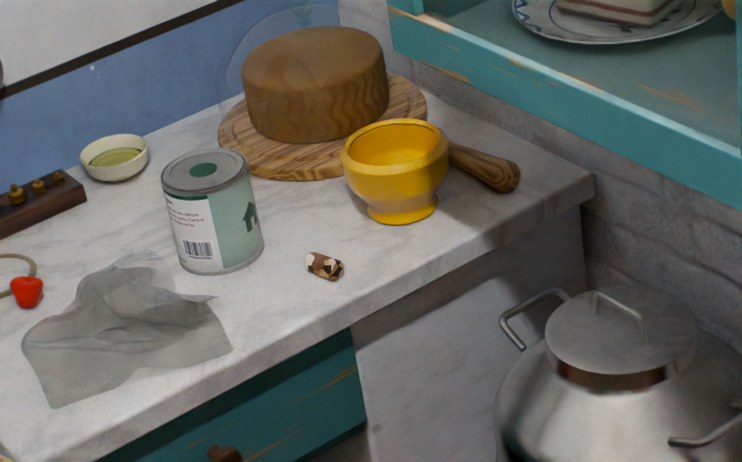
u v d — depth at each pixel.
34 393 1.821
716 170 1.340
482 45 1.550
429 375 2.055
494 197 2.037
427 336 2.029
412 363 2.030
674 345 1.792
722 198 1.349
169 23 2.279
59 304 1.970
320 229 2.031
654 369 1.764
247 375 1.839
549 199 2.024
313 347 1.910
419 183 1.962
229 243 1.956
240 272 1.973
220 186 1.917
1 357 1.891
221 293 1.940
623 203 2.044
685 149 1.362
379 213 2.016
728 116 1.435
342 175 2.133
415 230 1.998
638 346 1.800
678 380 1.793
